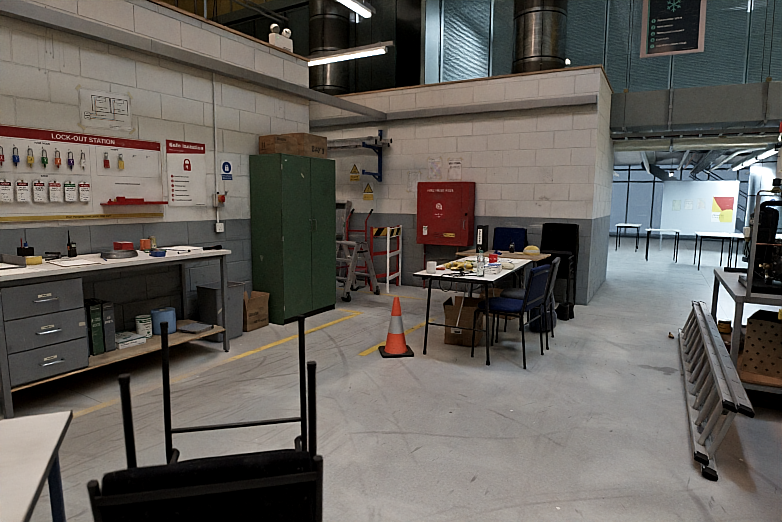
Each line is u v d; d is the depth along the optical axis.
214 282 4.631
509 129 6.383
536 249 5.368
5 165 3.117
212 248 4.020
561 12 7.958
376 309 5.817
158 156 4.097
